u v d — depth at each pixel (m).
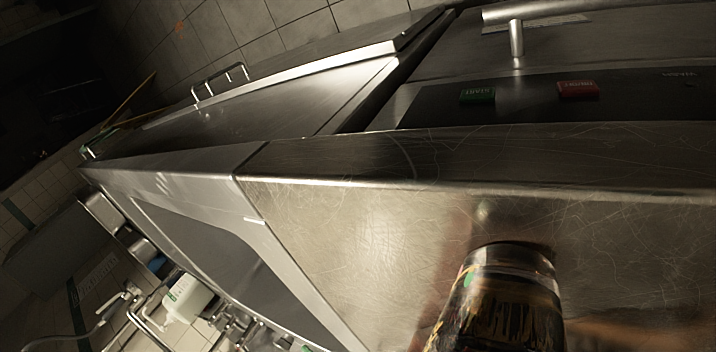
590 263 0.070
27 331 1.234
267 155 0.151
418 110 0.202
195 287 0.894
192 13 1.241
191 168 0.189
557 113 0.136
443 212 0.088
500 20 0.217
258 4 1.045
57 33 1.517
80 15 1.527
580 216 0.062
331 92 0.298
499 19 0.217
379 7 0.848
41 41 1.444
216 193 0.178
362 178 0.099
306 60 0.466
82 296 1.350
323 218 0.128
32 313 1.407
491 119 0.156
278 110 0.319
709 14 0.170
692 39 0.145
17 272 1.324
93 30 1.882
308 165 0.122
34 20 1.655
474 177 0.077
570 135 0.075
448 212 0.086
